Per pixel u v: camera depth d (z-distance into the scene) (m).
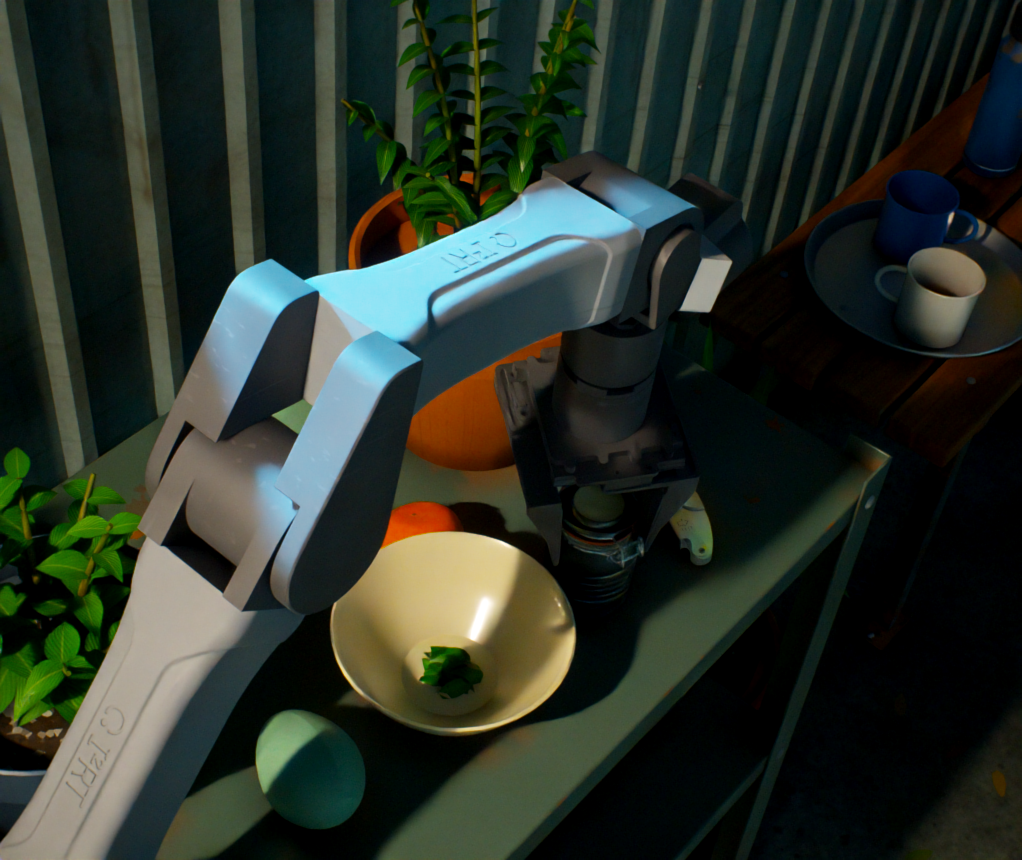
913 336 1.856
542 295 0.762
